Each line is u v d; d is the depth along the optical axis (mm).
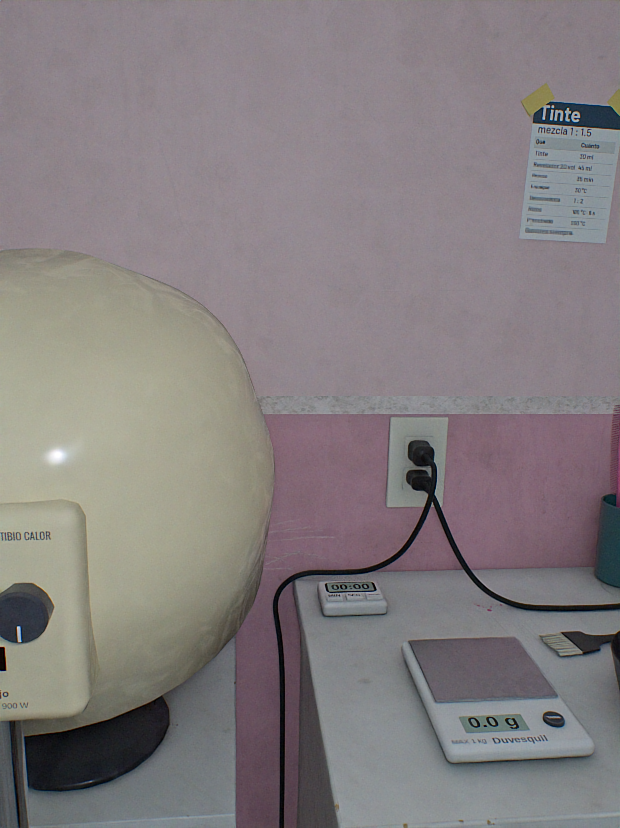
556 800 517
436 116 777
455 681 619
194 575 480
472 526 893
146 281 546
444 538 892
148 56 734
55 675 423
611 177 810
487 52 767
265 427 582
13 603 395
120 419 435
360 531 878
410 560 894
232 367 525
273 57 746
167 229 774
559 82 782
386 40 754
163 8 725
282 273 798
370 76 760
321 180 779
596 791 527
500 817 500
